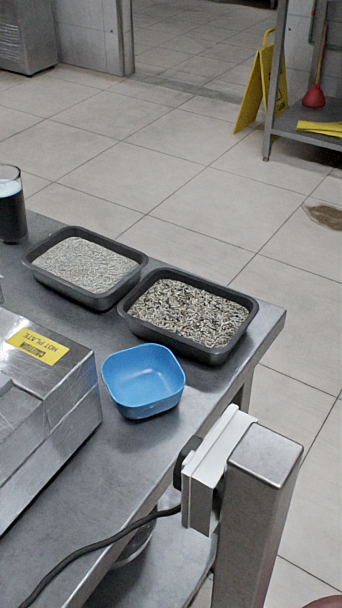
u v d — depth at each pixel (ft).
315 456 5.657
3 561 1.939
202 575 4.058
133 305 2.800
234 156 10.624
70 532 2.019
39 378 1.968
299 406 6.136
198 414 2.422
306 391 6.297
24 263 2.982
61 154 10.657
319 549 4.936
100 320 2.869
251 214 9.082
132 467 2.223
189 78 13.772
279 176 10.044
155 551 4.180
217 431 1.622
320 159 10.551
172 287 2.891
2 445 1.775
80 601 1.915
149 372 2.571
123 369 2.545
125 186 9.748
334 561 4.856
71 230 3.249
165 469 2.218
